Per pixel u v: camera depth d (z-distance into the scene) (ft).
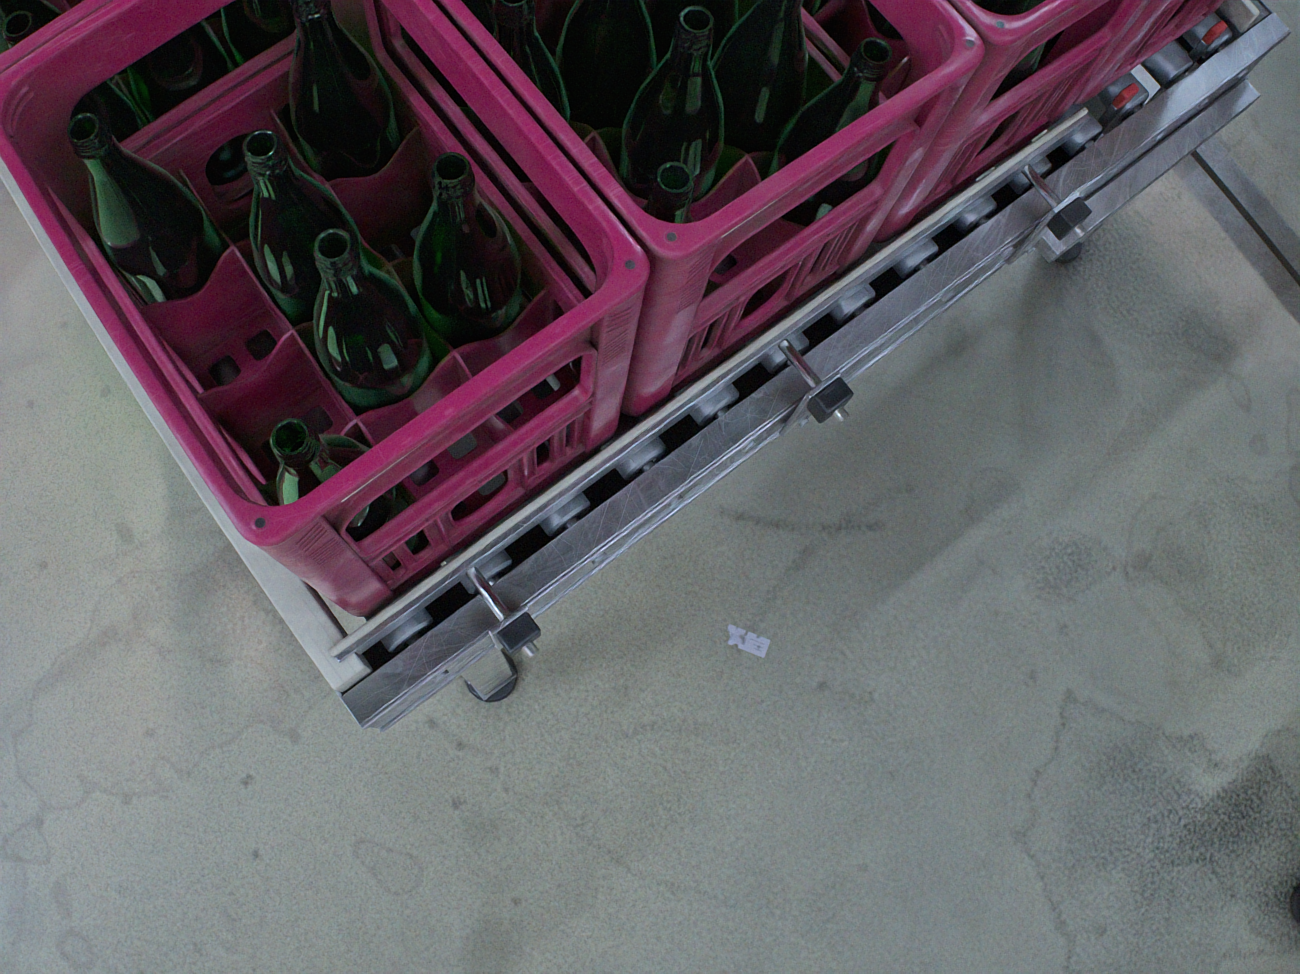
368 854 5.078
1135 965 5.249
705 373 3.495
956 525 5.680
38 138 2.450
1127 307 6.057
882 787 5.353
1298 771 5.546
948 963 5.185
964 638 5.552
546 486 3.329
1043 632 5.595
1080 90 3.572
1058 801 5.407
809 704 5.414
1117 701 5.547
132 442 5.407
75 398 5.430
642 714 5.336
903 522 5.659
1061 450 5.825
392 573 3.049
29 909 4.857
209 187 3.147
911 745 5.410
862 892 5.232
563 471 3.330
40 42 2.296
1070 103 3.653
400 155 3.126
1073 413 5.879
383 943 4.992
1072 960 5.232
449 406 2.186
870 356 3.843
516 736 5.262
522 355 2.222
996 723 5.470
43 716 5.070
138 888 4.938
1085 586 5.669
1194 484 5.855
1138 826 5.411
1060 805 5.403
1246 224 6.271
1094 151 3.830
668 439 3.627
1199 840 5.419
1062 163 4.001
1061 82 3.391
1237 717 5.584
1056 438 5.838
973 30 2.499
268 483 2.818
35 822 4.954
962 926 5.231
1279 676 5.655
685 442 3.455
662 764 5.291
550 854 5.153
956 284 3.655
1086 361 5.956
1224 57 4.002
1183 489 5.842
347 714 5.214
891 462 5.724
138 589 5.251
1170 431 5.911
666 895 5.155
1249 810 5.476
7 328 5.478
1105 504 5.780
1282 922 5.354
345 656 3.086
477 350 3.024
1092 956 5.244
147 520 5.329
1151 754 5.500
